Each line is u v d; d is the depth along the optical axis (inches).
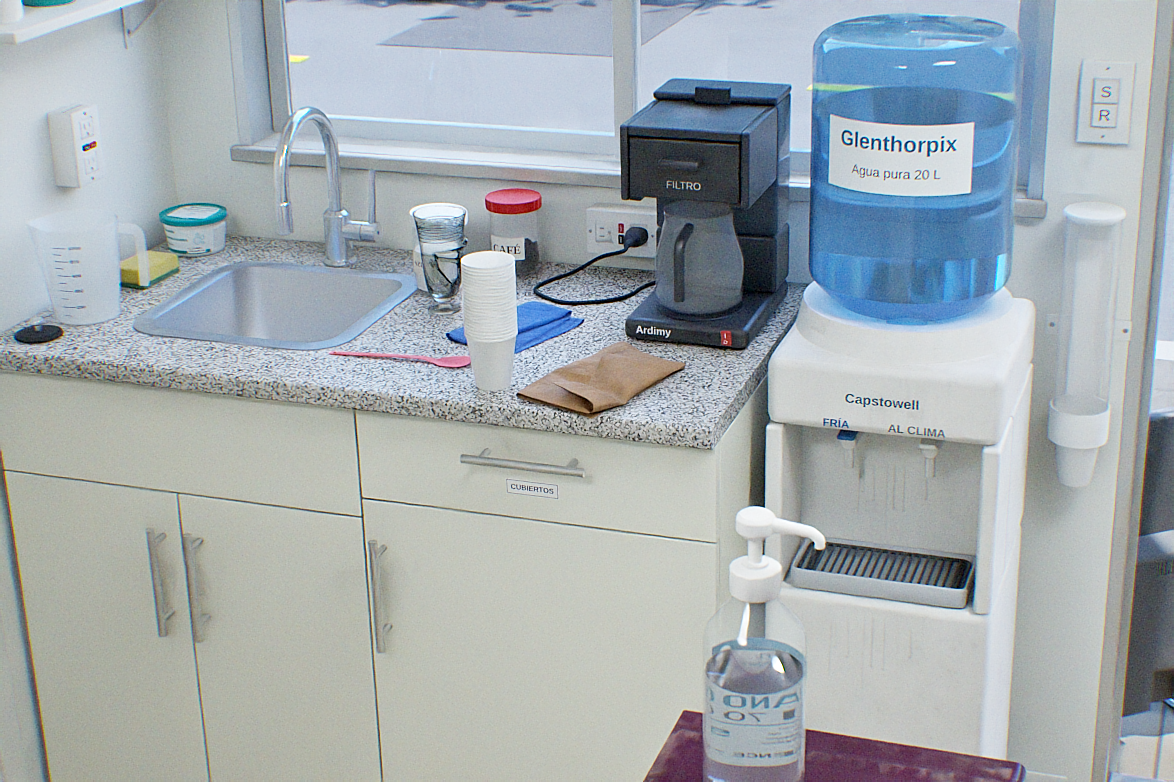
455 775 109.48
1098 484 114.73
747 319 105.84
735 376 101.77
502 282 98.24
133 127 122.65
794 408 100.69
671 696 102.79
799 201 114.42
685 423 96.04
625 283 116.30
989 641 102.47
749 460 103.42
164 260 118.73
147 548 110.81
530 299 113.98
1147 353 112.43
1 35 99.39
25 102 111.67
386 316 111.79
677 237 102.95
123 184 122.23
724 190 101.76
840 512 107.50
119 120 121.06
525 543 102.30
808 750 55.30
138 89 122.75
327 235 120.07
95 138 115.71
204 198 127.81
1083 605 117.85
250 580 109.22
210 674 112.69
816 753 55.15
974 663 102.64
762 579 49.93
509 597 103.88
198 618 109.68
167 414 106.90
